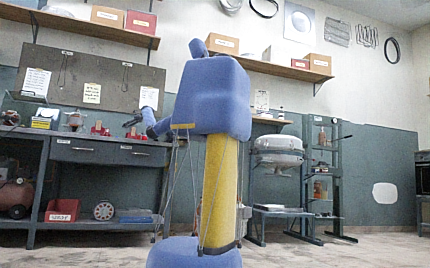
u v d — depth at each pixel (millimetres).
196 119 1563
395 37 4576
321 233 3492
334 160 3416
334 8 4207
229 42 3212
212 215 1481
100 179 2804
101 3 3059
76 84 2842
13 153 2590
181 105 1645
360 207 3836
